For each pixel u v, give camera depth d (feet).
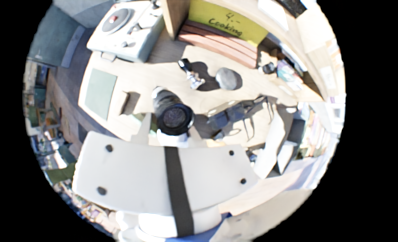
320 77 0.321
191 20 1.088
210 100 1.143
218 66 1.158
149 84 1.170
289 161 0.710
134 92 1.171
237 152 0.247
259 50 1.154
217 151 0.238
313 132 1.129
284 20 0.342
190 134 0.341
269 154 0.868
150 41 1.024
